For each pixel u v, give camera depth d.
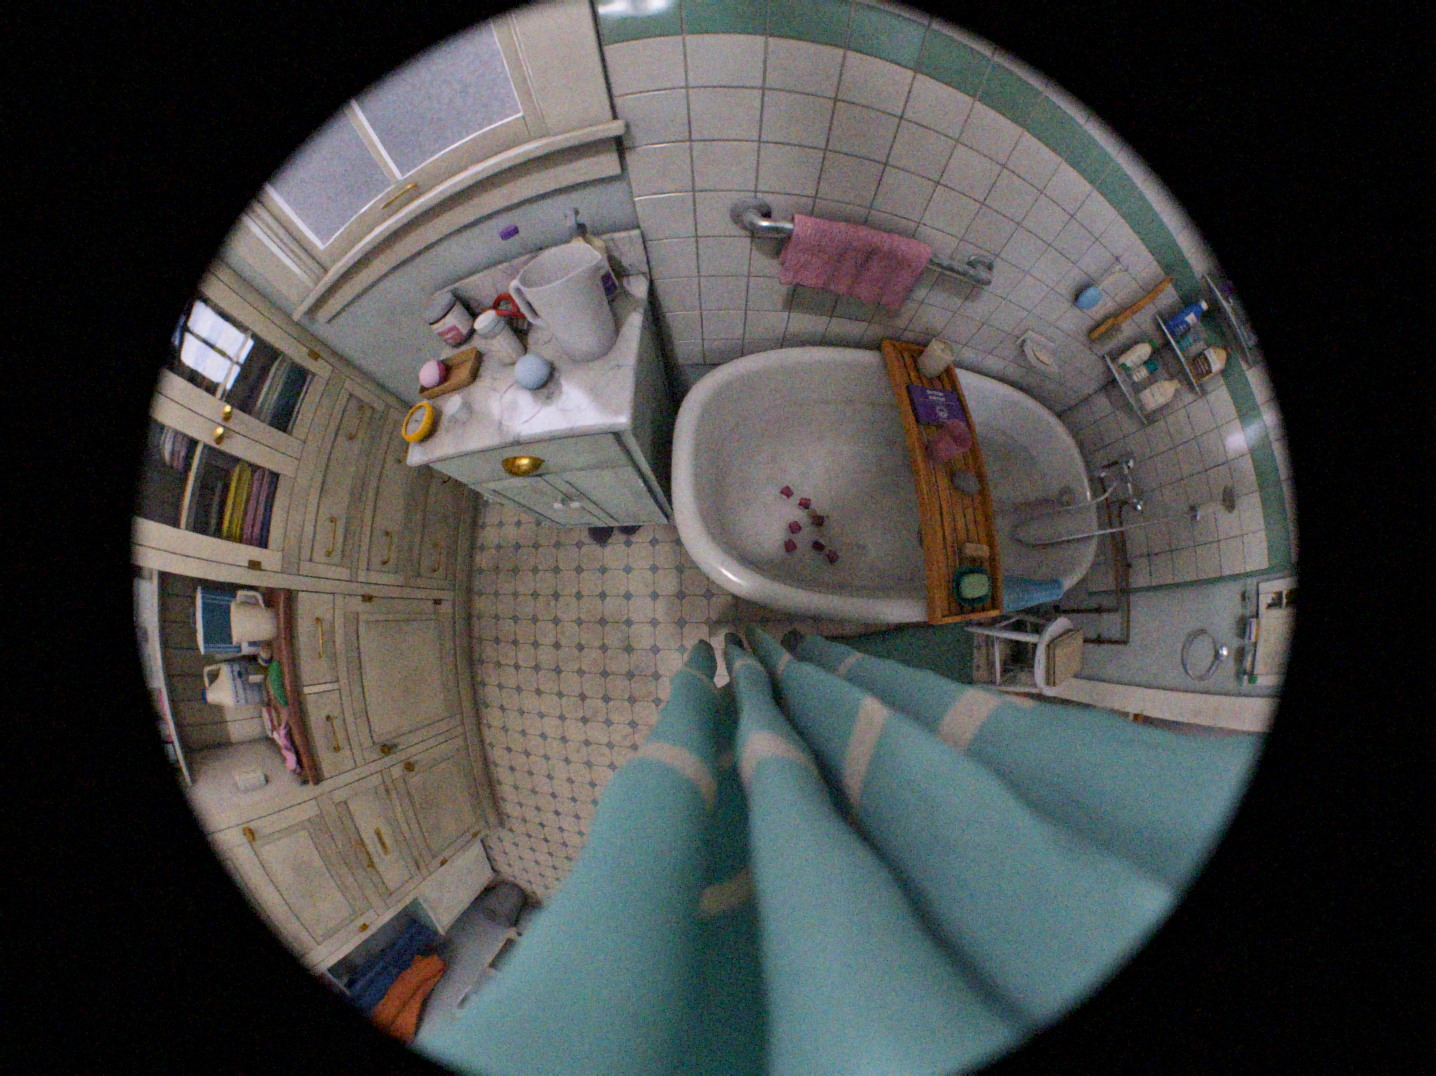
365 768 0.498
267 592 0.340
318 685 0.421
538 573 1.247
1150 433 0.387
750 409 0.878
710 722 0.329
